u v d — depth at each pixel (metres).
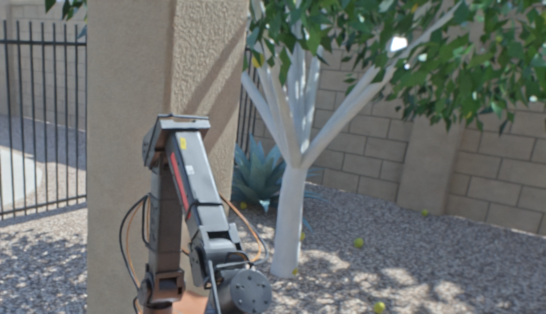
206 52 1.242
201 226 0.806
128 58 1.244
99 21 1.281
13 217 4.366
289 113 3.088
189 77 1.224
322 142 3.250
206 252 0.787
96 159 1.401
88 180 1.443
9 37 9.406
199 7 1.186
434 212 5.199
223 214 0.834
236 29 1.296
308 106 3.560
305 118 3.540
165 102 1.200
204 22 1.210
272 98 3.287
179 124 0.894
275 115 3.330
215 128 1.343
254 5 2.533
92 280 1.530
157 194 0.978
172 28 1.147
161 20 1.153
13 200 4.313
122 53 1.253
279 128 3.361
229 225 0.820
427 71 2.166
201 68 1.245
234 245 0.805
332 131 3.175
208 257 0.786
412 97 3.837
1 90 9.851
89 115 1.382
